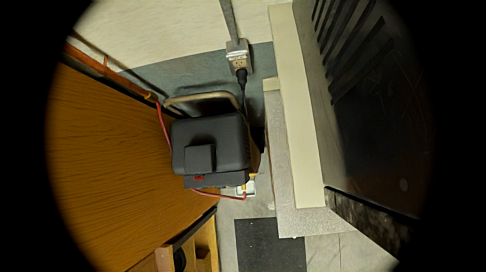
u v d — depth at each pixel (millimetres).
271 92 743
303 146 277
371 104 115
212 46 444
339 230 627
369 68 110
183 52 454
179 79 595
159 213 700
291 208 664
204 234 1439
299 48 303
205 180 695
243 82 469
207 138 636
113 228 464
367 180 129
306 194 266
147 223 617
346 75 145
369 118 119
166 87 643
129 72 511
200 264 1249
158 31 367
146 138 681
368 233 128
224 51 469
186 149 588
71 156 371
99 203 433
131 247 516
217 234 1557
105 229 435
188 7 316
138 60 460
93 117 448
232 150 617
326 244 1419
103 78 518
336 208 202
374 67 105
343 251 1388
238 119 636
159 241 667
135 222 558
